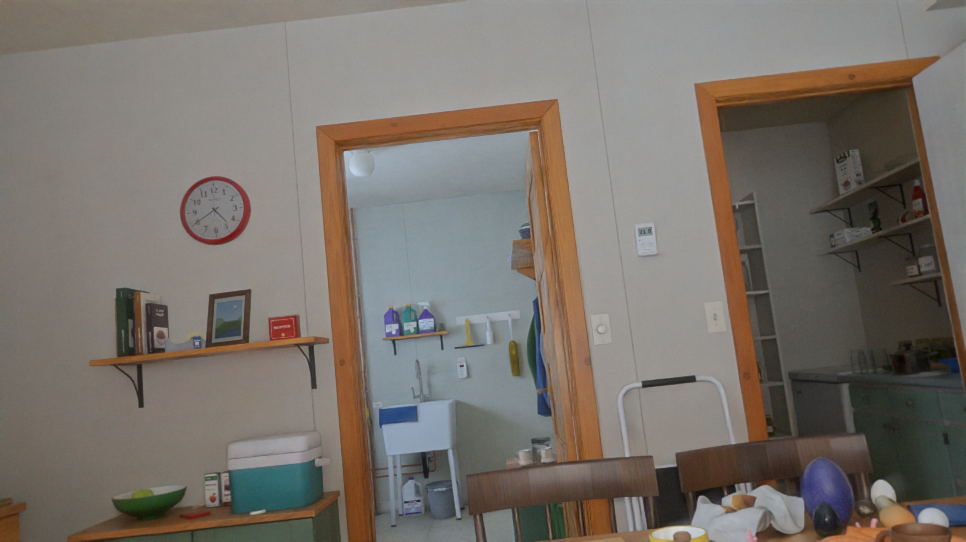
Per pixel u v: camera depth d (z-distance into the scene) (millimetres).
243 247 2830
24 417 2764
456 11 2938
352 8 2903
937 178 2755
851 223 5009
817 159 5176
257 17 2892
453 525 5237
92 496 2718
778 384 4689
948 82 2629
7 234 2862
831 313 5027
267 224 2840
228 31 2952
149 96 2924
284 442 2413
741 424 2690
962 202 2625
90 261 2839
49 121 2921
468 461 6010
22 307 2822
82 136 2909
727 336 2735
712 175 2803
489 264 6226
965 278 2655
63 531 2703
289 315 2634
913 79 2837
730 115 4844
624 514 2658
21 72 2952
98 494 2718
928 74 2739
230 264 2823
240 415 2743
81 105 2927
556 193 2810
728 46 2888
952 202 2681
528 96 2882
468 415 6060
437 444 5469
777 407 4843
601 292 2770
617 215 2808
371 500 2738
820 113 5021
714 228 2791
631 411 2707
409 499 5747
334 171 2845
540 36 2914
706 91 2851
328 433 2726
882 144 4521
